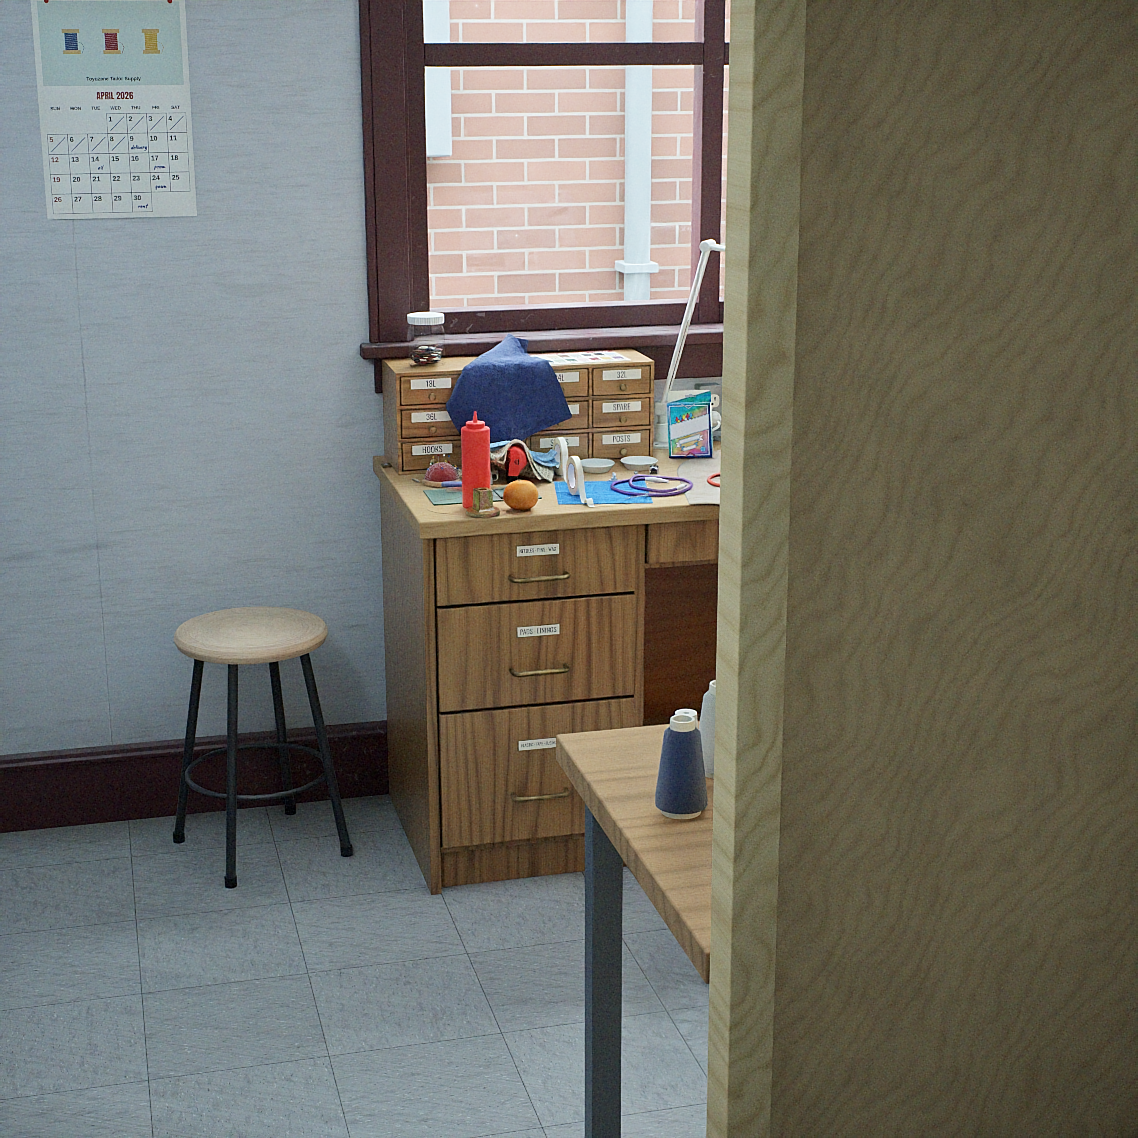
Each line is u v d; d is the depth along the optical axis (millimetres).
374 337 4045
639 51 4113
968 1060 1861
